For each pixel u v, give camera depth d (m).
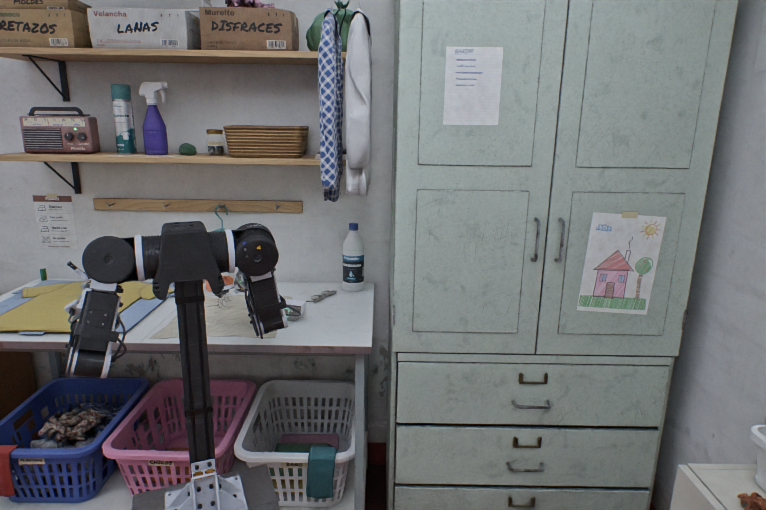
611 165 1.452
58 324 1.590
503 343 1.589
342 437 2.129
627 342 1.586
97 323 1.088
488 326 1.572
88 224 2.036
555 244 1.511
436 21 1.363
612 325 1.569
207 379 1.250
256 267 1.221
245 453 1.665
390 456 1.711
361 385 1.571
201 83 1.904
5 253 2.066
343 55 1.661
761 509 0.941
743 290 1.463
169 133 1.949
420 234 1.503
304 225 2.032
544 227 1.499
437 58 1.385
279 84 1.904
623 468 1.694
